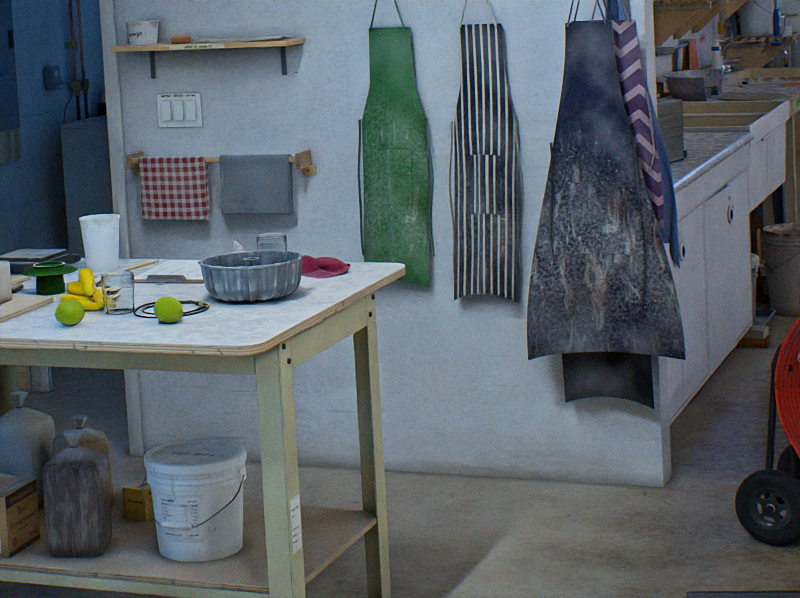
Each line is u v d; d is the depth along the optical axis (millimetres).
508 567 5307
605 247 5785
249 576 4612
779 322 8225
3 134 8706
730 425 6631
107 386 7779
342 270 5078
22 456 5254
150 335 4425
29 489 4959
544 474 6117
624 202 5755
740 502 5387
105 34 6555
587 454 6052
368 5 6175
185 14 6440
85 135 8962
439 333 6205
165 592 4644
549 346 5892
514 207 6011
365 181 6204
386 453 6328
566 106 5801
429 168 6155
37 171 9013
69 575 4750
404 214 6138
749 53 10523
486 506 5875
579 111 5784
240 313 4621
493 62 5991
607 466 6030
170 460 4776
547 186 5854
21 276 5261
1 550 4864
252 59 6360
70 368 8154
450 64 6087
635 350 5790
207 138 6459
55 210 9160
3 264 4841
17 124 8605
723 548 5358
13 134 8785
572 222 5817
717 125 8214
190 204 6414
